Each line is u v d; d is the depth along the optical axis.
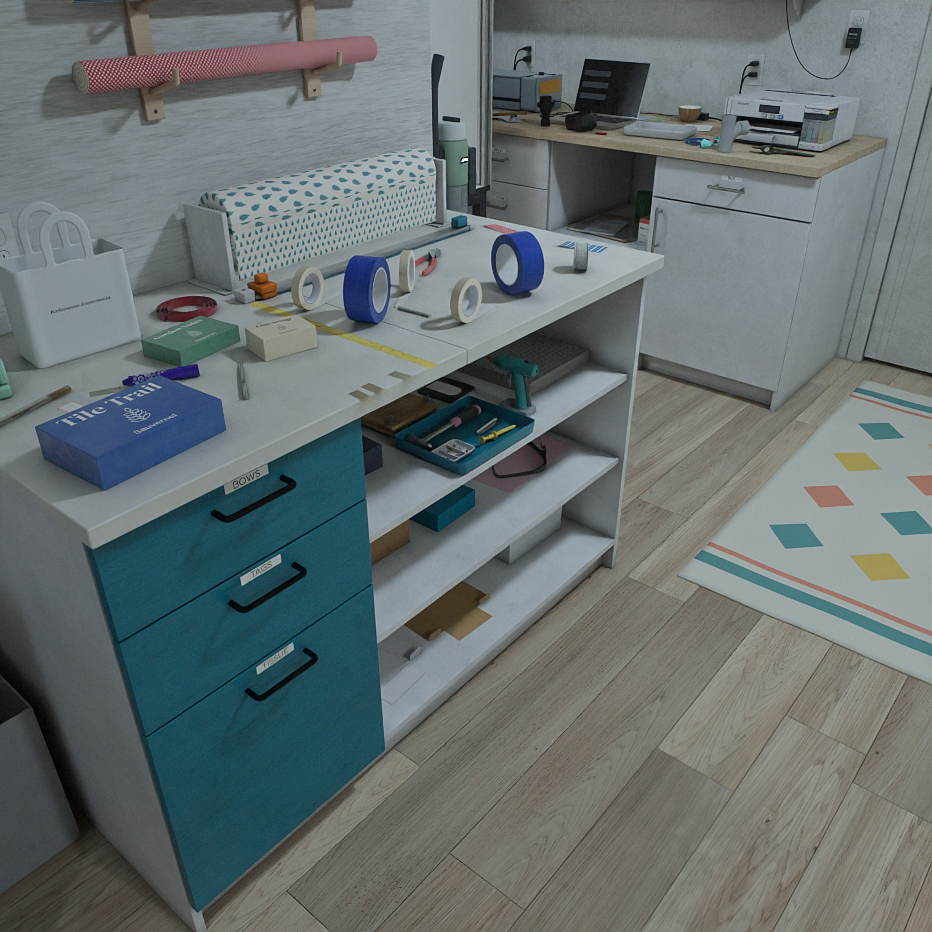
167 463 1.127
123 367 1.396
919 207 3.235
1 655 1.604
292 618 1.359
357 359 1.418
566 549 2.290
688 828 1.667
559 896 1.546
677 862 1.603
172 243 1.731
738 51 3.415
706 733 1.873
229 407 1.268
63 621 1.229
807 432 3.064
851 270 3.390
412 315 1.594
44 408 1.269
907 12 2.991
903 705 1.939
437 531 1.918
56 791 1.573
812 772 1.780
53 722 1.542
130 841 1.524
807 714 1.918
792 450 2.952
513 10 3.992
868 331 3.532
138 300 1.674
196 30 1.618
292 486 1.210
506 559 2.231
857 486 2.739
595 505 2.328
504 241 1.650
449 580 1.770
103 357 1.432
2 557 1.310
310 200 1.791
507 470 2.150
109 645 1.130
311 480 1.286
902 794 1.731
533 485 2.088
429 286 1.735
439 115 3.425
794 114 2.939
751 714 1.920
